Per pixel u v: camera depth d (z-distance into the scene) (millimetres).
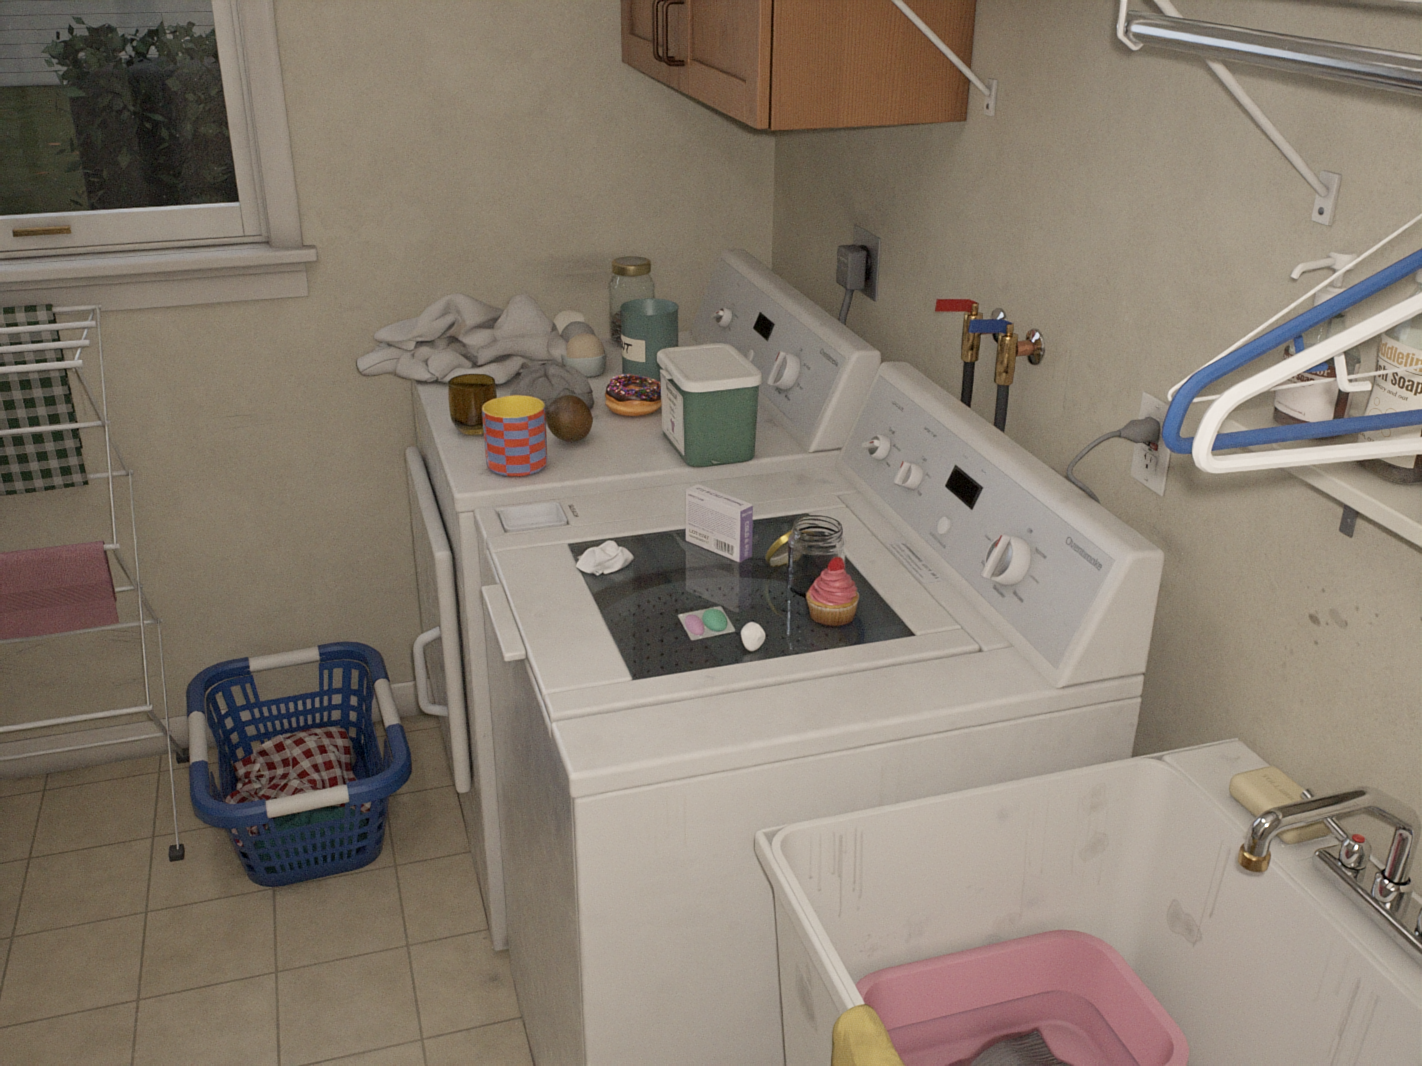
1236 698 1582
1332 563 1403
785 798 1490
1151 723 1757
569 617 1682
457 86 2594
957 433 1846
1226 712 1604
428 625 2535
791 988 1399
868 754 1499
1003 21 1894
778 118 1939
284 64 2490
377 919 2516
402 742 2613
